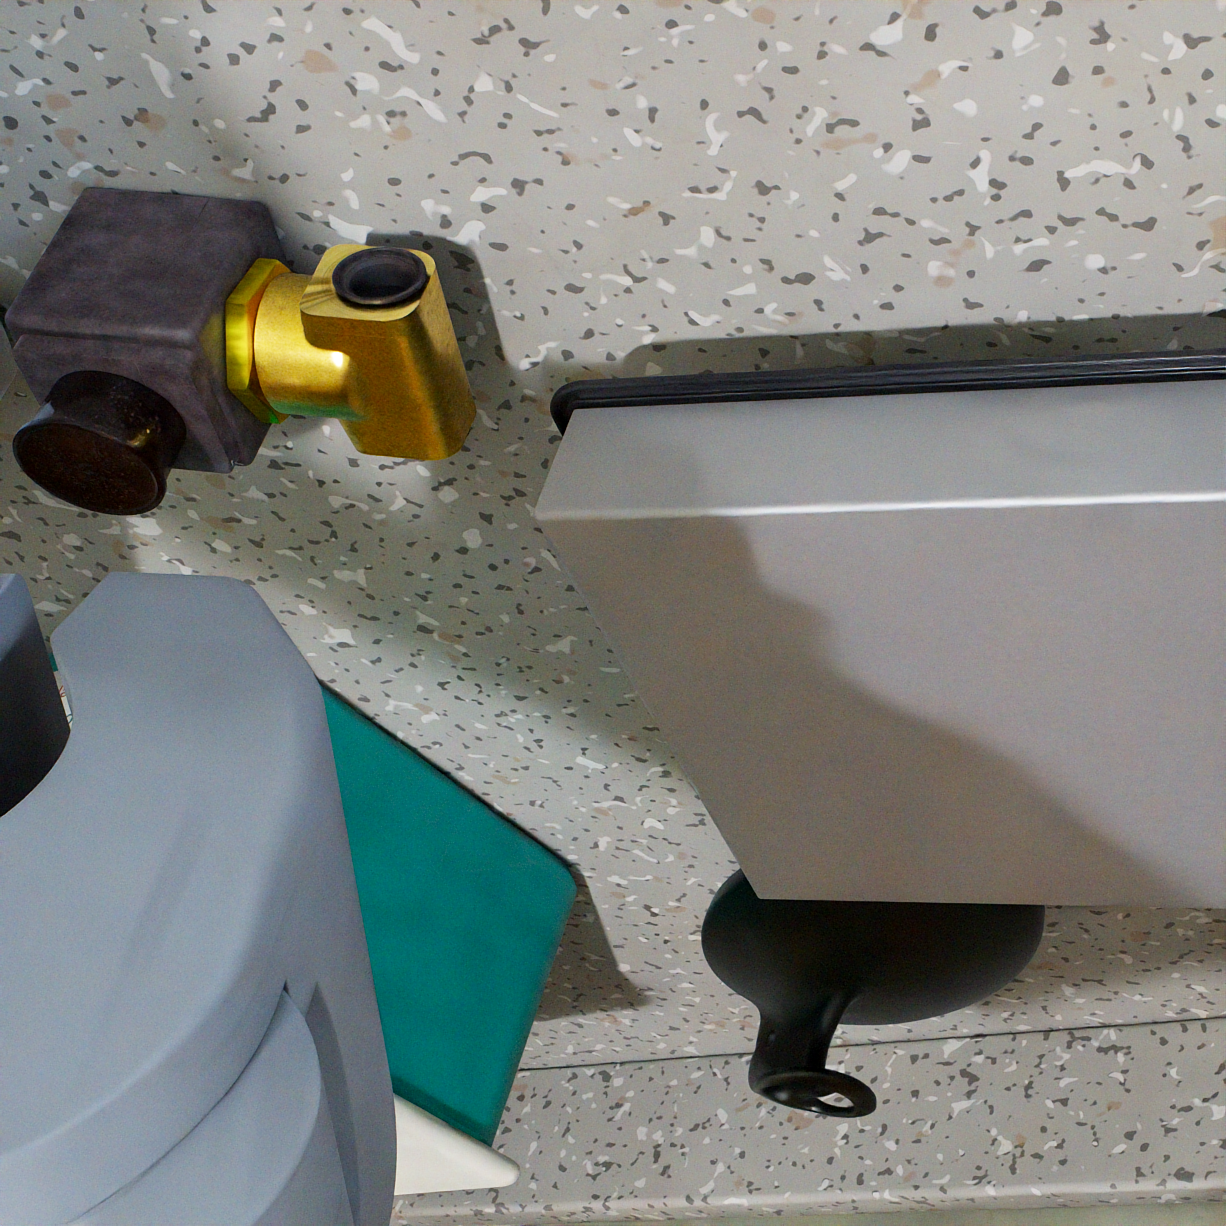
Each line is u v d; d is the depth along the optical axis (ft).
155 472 1.150
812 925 1.653
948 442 1.076
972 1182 1.962
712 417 1.126
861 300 1.197
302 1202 0.629
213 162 1.176
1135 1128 1.916
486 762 1.731
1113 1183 1.894
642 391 1.141
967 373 1.091
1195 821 1.287
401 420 1.209
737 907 1.689
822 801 1.332
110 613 0.803
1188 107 1.045
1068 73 1.037
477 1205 2.231
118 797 0.681
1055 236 1.133
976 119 1.071
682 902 1.905
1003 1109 1.995
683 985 2.065
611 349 1.264
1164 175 1.085
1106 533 1.053
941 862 1.380
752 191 1.136
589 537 1.120
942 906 1.613
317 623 1.582
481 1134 1.717
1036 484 1.045
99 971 0.618
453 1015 1.709
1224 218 1.104
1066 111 1.058
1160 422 1.052
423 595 1.528
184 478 1.444
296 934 0.685
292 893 0.677
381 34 1.079
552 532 1.121
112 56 1.119
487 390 1.315
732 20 1.039
